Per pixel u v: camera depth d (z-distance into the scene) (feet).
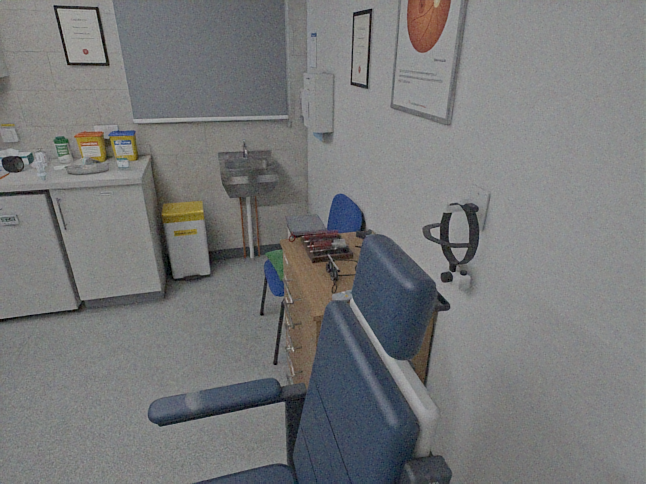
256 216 11.115
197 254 10.177
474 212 3.956
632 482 2.811
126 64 8.836
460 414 4.873
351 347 2.602
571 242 3.084
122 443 6.106
